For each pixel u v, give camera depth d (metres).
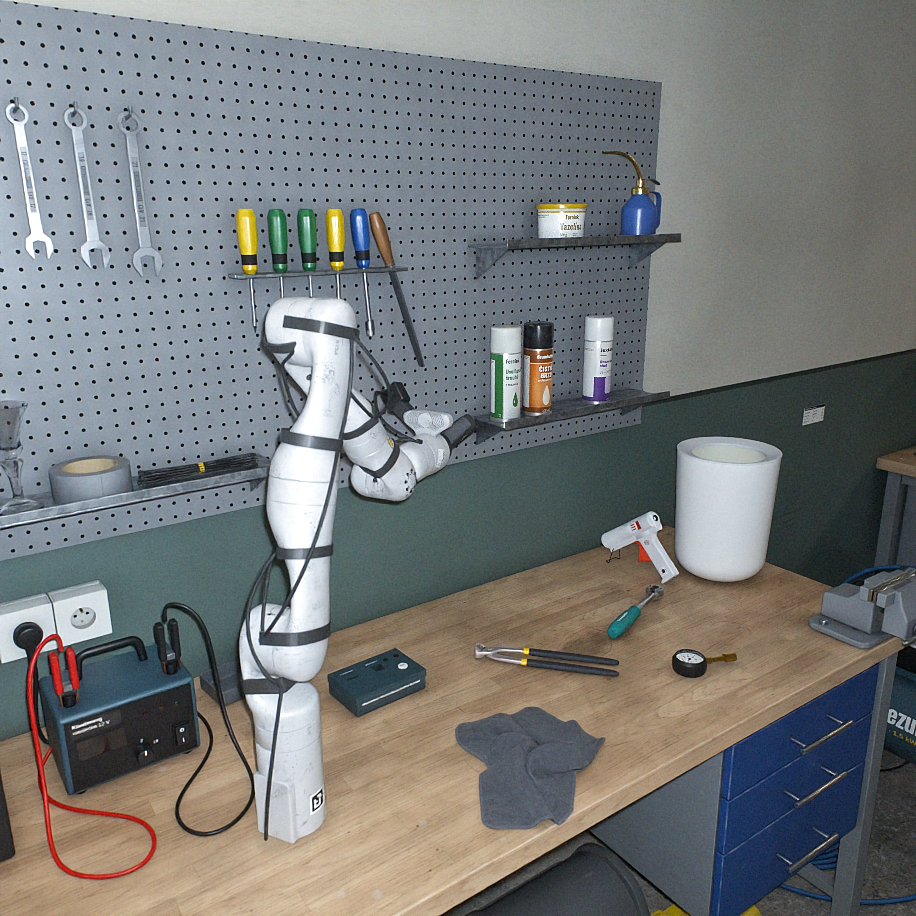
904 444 3.011
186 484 1.316
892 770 2.651
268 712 1.106
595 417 2.013
